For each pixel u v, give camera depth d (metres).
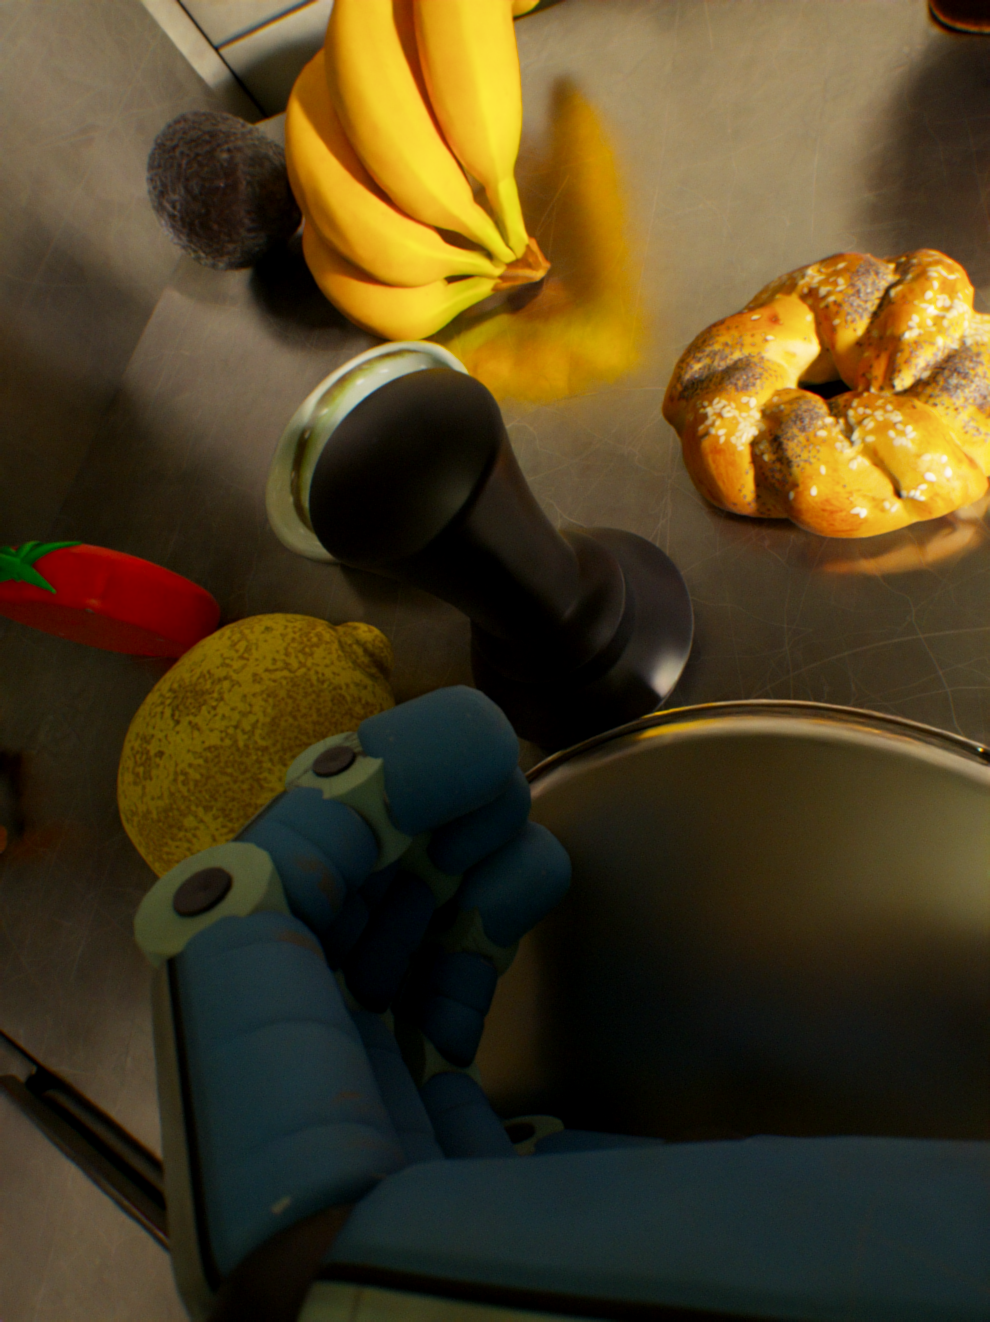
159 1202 0.314
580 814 0.126
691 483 0.220
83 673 0.337
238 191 0.319
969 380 0.166
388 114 0.233
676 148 0.273
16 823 0.322
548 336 0.269
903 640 0.177
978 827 0.098
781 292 0.199
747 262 0.238
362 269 0.273
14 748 0.343
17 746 0.342
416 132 0.235
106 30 0.389
